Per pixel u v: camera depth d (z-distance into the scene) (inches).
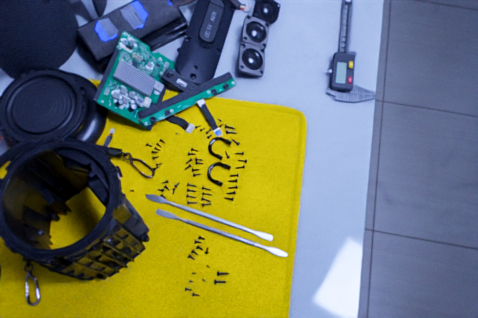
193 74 24.63
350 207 22.56
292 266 21.35
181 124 23.84
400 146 55.76
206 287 21.02
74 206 22.41
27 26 21.58
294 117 24.20
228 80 24.70
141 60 23.99
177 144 23.58
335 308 20.84
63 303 20.74
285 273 21.25
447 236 51.75
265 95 24.86
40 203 20.37
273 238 21.83
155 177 22.96
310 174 23.19
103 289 20.98
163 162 23.23
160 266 21.36
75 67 25.46
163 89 24.58
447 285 49.81
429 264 50.63
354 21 26.61
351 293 21.08
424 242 51.52
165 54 25.79
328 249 21.81
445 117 57.19
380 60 60.21
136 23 24.45
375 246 51.35
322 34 26.29
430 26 62.22
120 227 16.89
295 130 23.90
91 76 25.25
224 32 25.94
